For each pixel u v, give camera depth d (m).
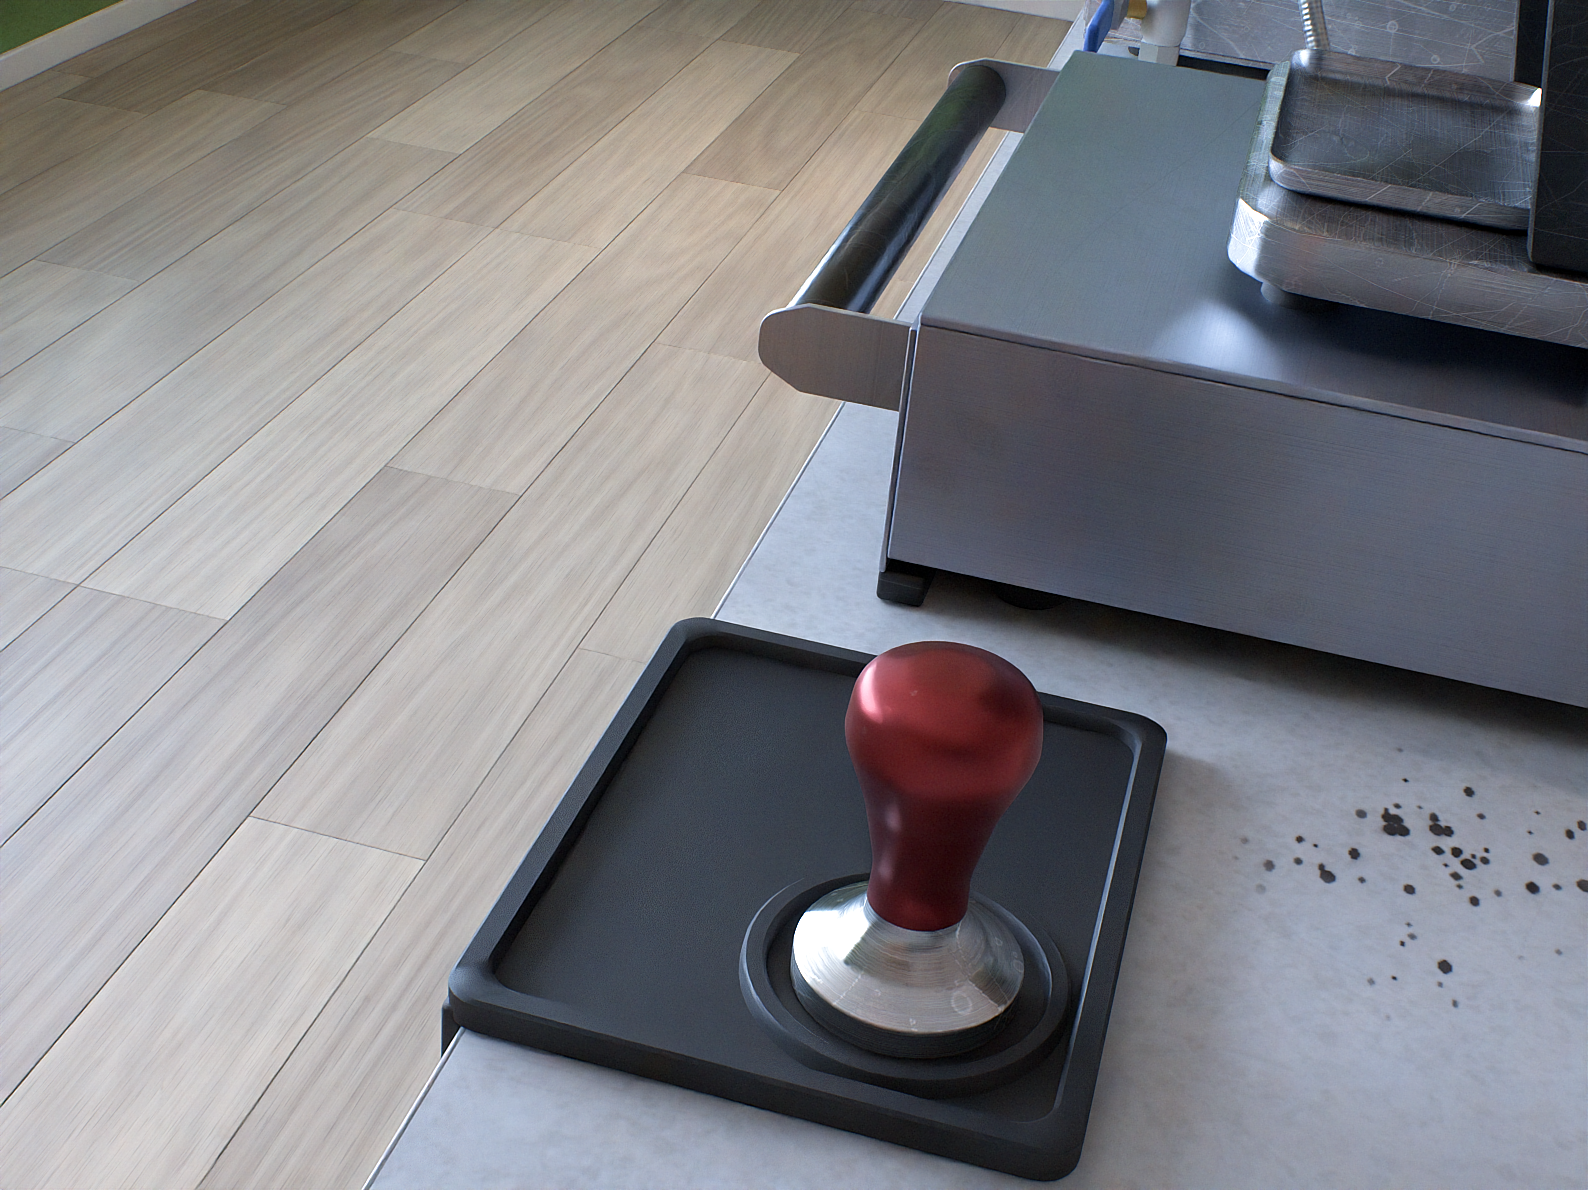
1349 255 0.645
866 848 0.569
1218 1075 0.512
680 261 3.308
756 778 0.592
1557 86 0.611
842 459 0.780
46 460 2.563
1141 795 0.594
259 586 2.359
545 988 0.509
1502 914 0.578
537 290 3.155
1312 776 0.628
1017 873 0.566
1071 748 0.620
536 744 2.147
